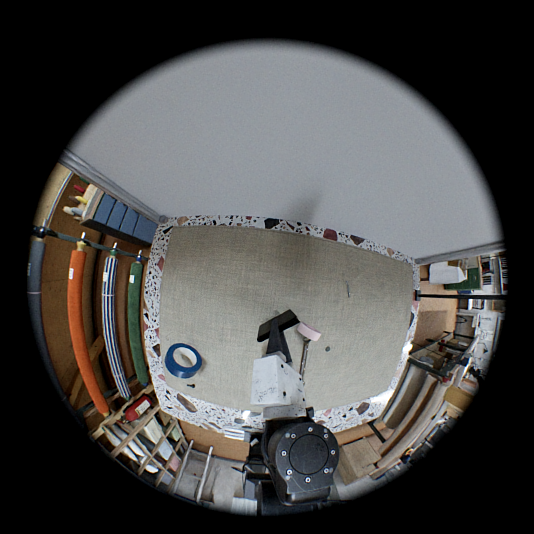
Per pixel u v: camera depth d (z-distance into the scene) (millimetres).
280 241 366
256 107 68
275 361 139
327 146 112
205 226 370
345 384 324
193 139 106
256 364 147
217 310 348
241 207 325
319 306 350
